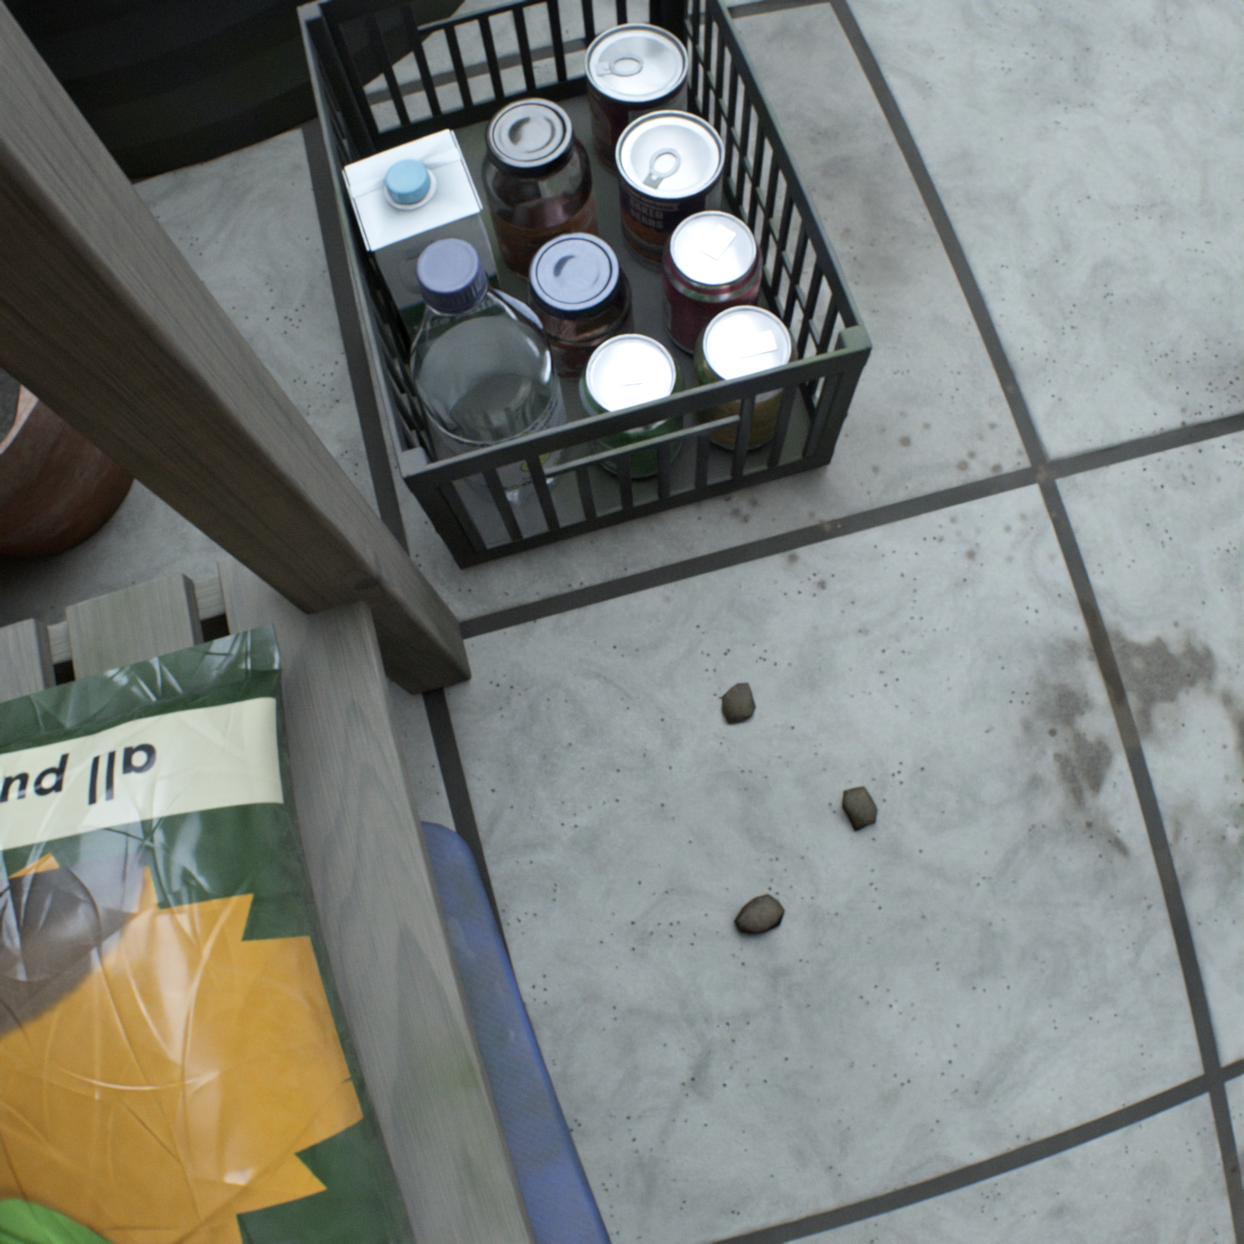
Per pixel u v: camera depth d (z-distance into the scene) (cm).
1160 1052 76.4
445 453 87.1
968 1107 76.4
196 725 51.0
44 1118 41.8
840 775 81.7
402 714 84.0
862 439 86.6
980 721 81.9
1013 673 82.5
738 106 93.2
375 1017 54.7
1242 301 87.8
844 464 86.3
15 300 26.6
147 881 46.1
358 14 76.4
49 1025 43.1
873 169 91.4
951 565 84.3
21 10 74.1
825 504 85.7
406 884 56.0
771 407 78.0
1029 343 87.6
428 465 66.4
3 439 68.1
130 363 31.4
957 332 88.1
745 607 84.5
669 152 79.7
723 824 81.4
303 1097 45.7
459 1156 53.2
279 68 88.2
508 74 94.9
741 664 83.6
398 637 67.8
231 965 45.9
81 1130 41.7
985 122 91.9
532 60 95.2
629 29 82.2
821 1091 77.2
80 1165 41.3
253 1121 43.8
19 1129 41.6
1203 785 80.1
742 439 75.9
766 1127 76.9
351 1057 50.9
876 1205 75.5
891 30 94.2
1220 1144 74.6
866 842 80.6
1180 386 86.4
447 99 94.6
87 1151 41.5
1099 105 92.1
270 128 93.7
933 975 78.5
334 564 52.8
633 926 80.2
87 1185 41.2
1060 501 85.2
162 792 48.3
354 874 56.2
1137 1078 76.1
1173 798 80.1
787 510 85.7
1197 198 89.9
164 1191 41.7
